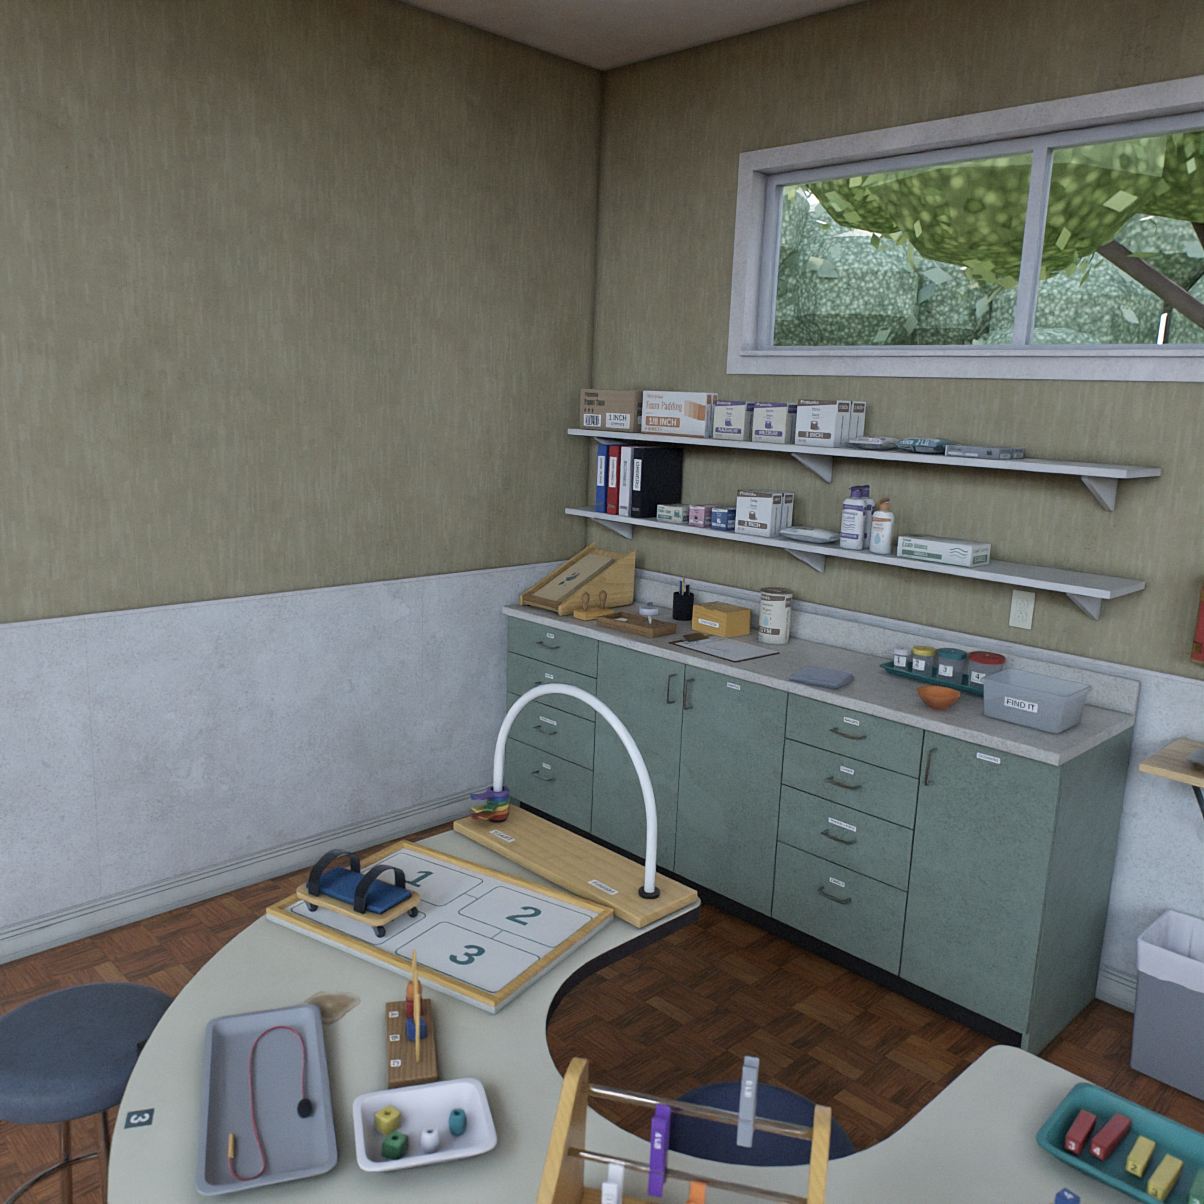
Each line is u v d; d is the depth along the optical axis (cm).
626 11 351.7
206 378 325.4
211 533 334.8
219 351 326.8
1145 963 272.8
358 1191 130.5
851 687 312.6
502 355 405.7
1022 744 265.8
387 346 369.0
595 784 387.5
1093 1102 151.1
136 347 309.1
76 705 313.1
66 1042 179.4
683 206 396.1
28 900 312.6
